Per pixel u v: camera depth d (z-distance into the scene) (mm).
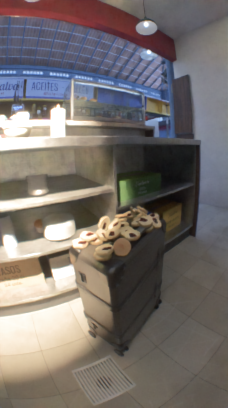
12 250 591
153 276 572
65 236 743
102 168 940
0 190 787
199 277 864
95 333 469
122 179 1016
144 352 409
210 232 1428
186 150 1398
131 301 430
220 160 2014
